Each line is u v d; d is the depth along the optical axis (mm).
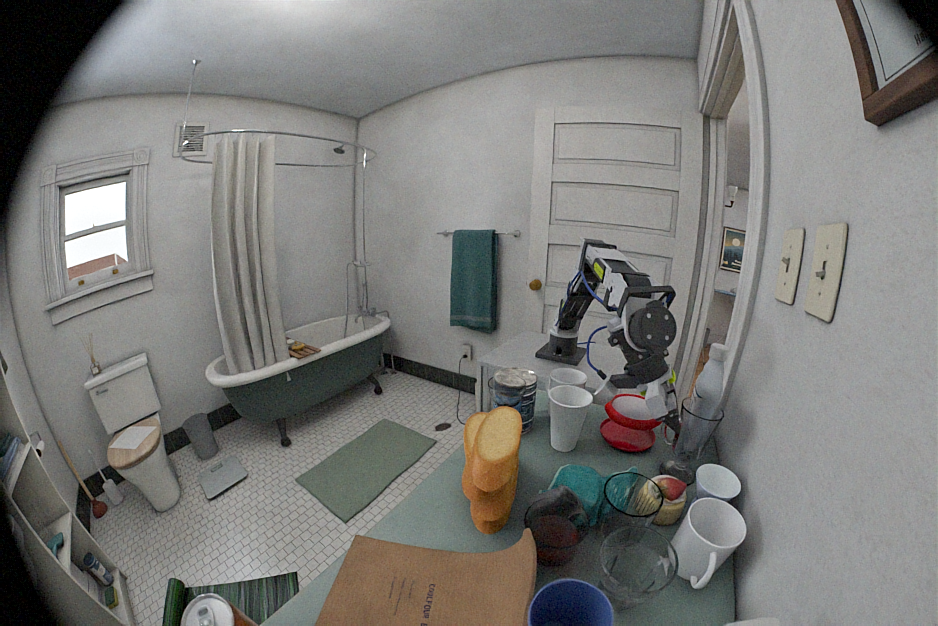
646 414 542
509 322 2056
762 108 330
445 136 1775
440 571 309
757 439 370
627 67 1140
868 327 152
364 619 231
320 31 753
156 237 935
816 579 132
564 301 828
